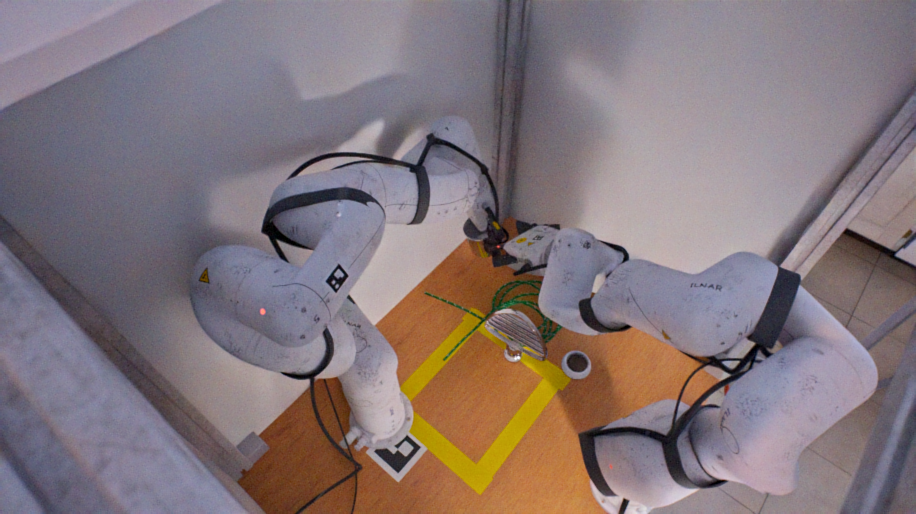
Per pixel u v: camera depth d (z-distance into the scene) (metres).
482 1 0.948
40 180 0.542
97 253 0.630
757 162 0.906
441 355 1.222
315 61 0.732
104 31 0.199
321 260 0.614
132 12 0.203
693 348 0.600
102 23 0.197
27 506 0.117
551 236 1.010
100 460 0.122
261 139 0.729
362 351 0.878
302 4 0.671
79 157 0.559
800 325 0.603
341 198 0.645
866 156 0.752
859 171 0.770
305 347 0.725
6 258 0.163
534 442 1.113
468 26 0.954
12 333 0.140
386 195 0.768
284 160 0.781
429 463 1.087
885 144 0.727
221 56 0.623
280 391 1.094
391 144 0.957
